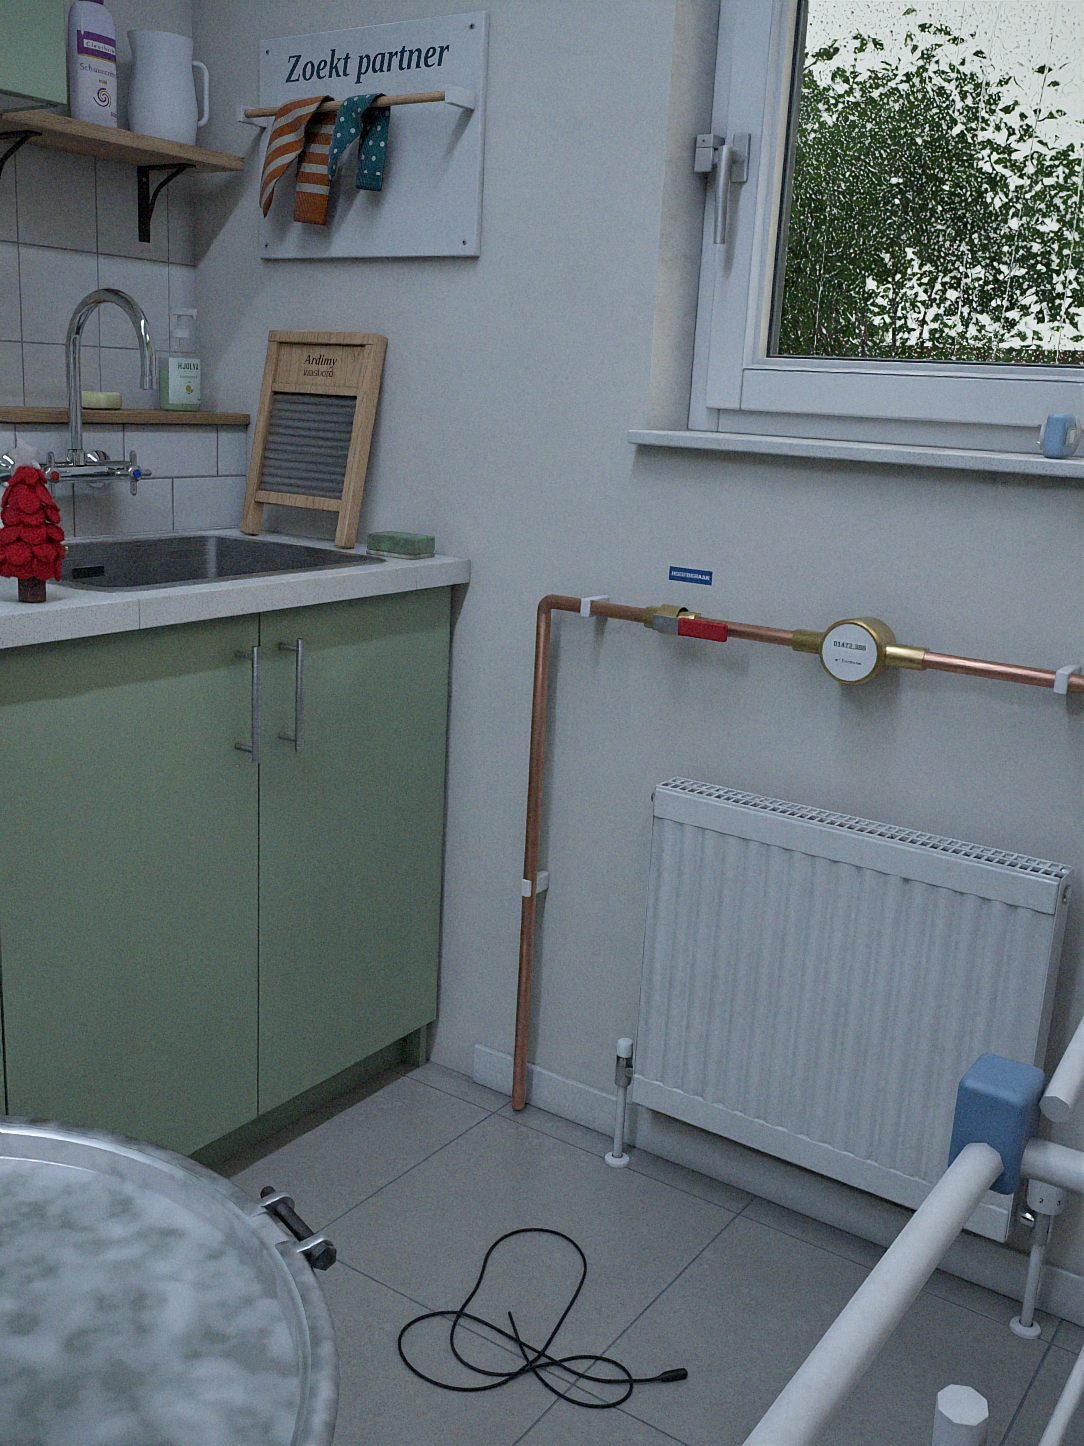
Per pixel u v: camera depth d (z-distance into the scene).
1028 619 1.699
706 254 1.990
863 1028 1.822
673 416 2.017
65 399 2.249
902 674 1.803
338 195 2.186
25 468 1.542
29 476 1.541
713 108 1.946
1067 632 1.675
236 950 1.927
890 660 1.750
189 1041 1.882
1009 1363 1.727
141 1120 1.834
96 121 2.094
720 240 1.897
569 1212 1.995
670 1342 1.733
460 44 2.009
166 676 1.733
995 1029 1.717
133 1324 0.667
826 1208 1.993
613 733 2.080
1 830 1.570
